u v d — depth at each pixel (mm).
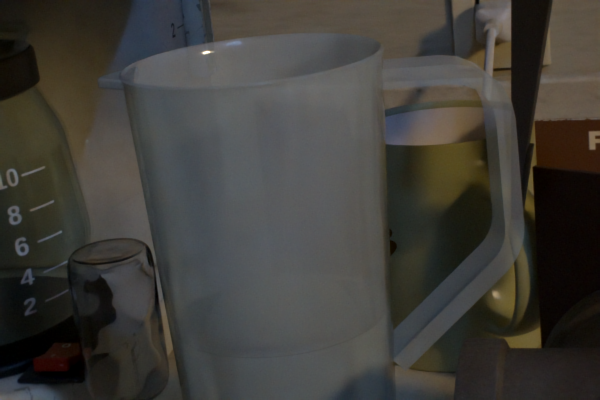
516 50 512
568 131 805
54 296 608
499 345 434
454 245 605
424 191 600
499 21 839
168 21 688
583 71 883
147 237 719
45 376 584
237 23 940
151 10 680
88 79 697
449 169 594
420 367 631
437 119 683
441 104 681
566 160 811
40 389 581
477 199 591
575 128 803
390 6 905
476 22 850
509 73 897
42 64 700
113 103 698
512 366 425
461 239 604
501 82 865
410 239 611
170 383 648
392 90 887
